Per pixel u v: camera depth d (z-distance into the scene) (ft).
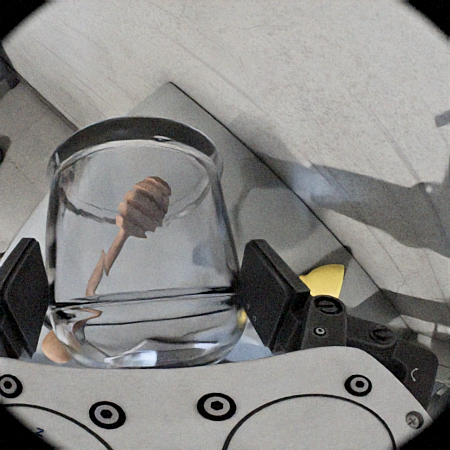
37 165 2.936
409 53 0.278
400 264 0.881
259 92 0.638
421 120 0.380
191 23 0.511
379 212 0.735
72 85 1.507
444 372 0.946
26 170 2.874
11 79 2.417
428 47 0.238
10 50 1.626
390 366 0.200
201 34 0.537
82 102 1.737
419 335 1.322
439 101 0.312
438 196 0.496
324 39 0.372
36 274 0.262
